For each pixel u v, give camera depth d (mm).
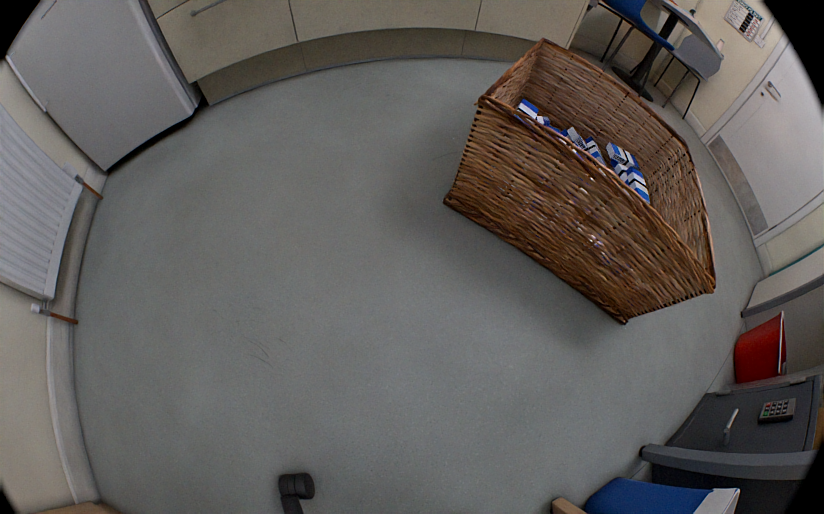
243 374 406
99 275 444
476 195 461
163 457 319
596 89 451
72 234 406
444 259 493
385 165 564
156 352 399
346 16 512
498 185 408
